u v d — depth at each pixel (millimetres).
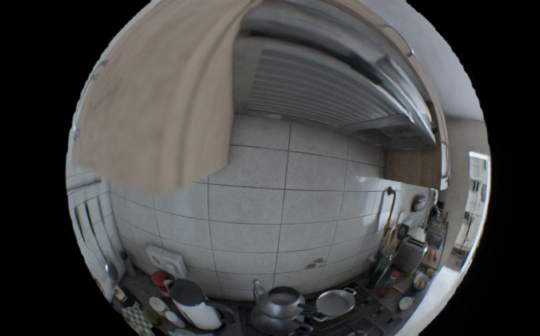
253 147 373
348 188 460
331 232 460
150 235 299
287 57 121
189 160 69
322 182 431
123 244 230
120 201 244
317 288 489
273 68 148
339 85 163
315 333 204
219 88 108
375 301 290
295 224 421
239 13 51
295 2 84
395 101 146
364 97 174
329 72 138
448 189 767
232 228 376
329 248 467
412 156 355
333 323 245
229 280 385
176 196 329
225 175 362
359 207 484
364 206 492
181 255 335
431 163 251
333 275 500
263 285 418
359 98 183
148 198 298
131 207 270
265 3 75
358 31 119
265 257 408
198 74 52
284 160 396
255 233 394
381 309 198
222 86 118
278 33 91
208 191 353
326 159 428
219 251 371
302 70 146
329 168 433
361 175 472
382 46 133
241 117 358
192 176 77
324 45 99
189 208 341
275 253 415
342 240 480
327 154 427
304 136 404
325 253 466
